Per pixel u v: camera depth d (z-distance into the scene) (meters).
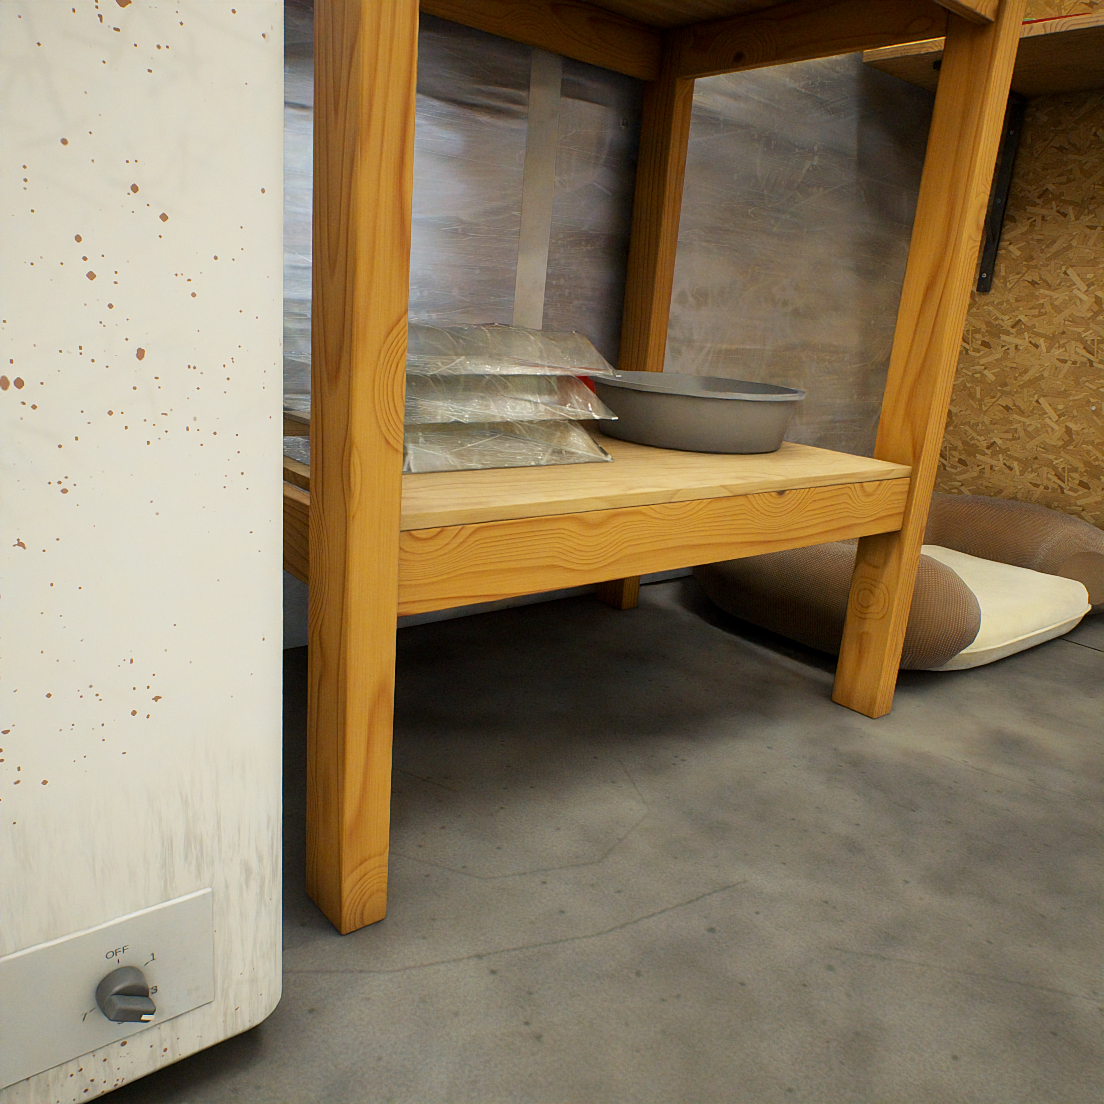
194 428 0.436
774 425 1.042
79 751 0.440
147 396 0.419
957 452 1.914
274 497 0.476
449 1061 0.576
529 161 1.233
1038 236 1.747
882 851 0.849
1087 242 1.684
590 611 1.447
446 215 1.174
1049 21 1.367
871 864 0.826
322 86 0.561
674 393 0.993
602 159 1.310
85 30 0.369
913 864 0.832
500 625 1.352
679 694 1.160
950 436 1.921
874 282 1.811
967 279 1.009
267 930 0.538
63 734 0.433
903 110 1.731
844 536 1.000
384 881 0.690
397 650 1.226
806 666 1.291
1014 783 1.000
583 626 1.377
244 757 0.497
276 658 0.502
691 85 1.281
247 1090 0.544
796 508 0.928
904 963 0.700
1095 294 1.683
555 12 1.153
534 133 1.227
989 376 1.846
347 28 0.531
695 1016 0.630
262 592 0.481
